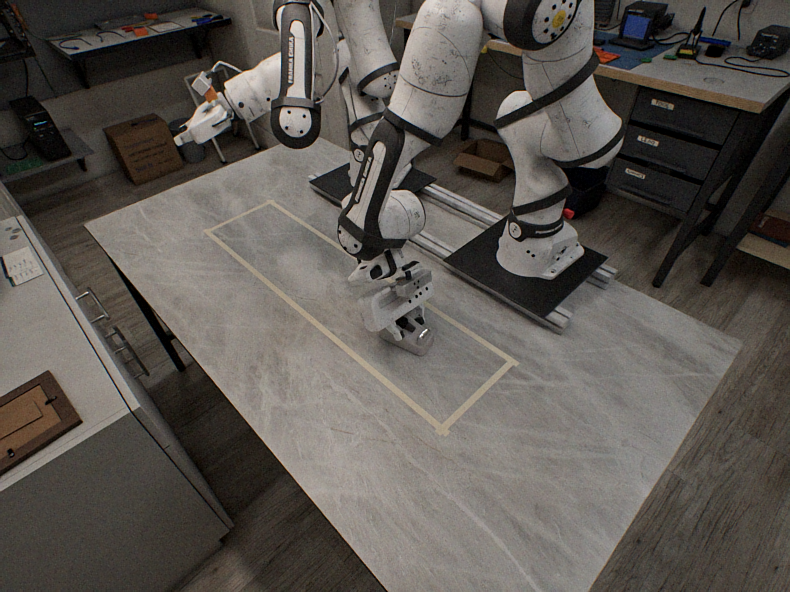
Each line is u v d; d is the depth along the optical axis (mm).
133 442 941
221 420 1738
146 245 1301
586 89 761
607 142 801
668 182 1889
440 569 683
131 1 2773
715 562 1334
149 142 2971
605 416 856
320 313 1079
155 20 2717
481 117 3232
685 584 1298
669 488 1492
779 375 1790
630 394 888
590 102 777
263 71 912
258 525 1457
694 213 1868
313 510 1484
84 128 2955
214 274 1197
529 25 564
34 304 1128
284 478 1565
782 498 1457
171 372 1913
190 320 1079
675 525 1411
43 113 2430
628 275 2239
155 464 1019
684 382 904
